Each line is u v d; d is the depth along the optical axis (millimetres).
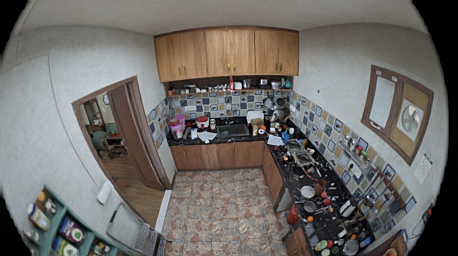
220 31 1931
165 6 847
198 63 2168
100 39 809
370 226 564
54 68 406
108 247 538
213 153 2699
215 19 1492
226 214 1981
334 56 1239
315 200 1186
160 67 2167
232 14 1299
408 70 285
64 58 475
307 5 760
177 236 1623
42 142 347
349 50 960
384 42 456
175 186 2541
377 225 476
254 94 2835
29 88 222
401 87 409
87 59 716
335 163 1402
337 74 1267
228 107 2960
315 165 1733
